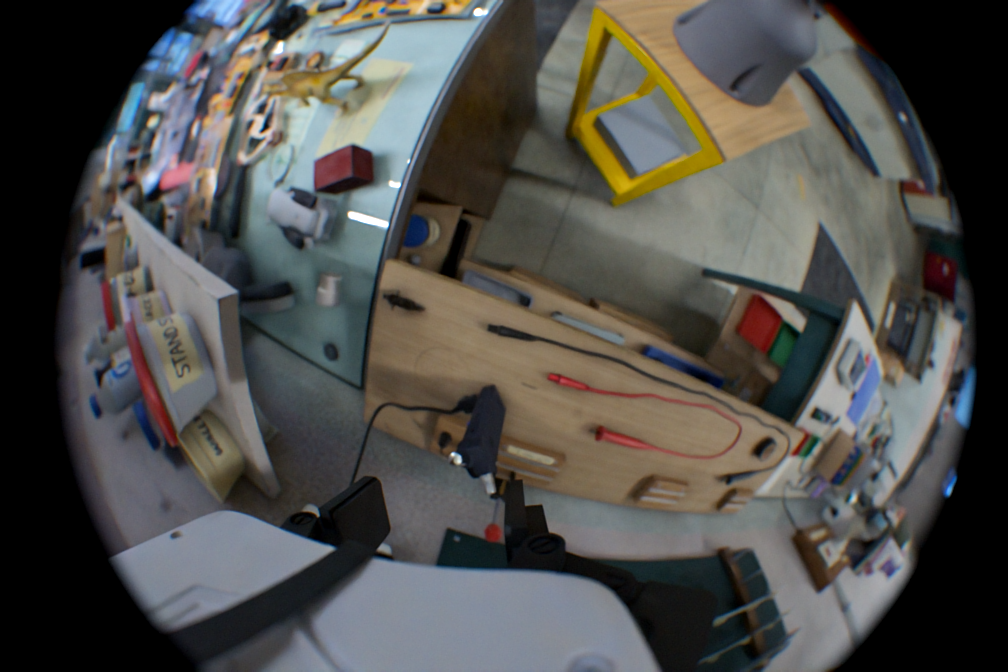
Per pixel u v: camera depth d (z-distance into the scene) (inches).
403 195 12.40
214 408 5.65
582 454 13.82
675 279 41.51
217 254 10.71
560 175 37.72
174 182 9.31
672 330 44.71
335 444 12.13
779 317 29.15
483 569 9.04
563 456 13.59
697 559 11.11
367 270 14.12
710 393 11.92
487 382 12.68
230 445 5.83
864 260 28.87
